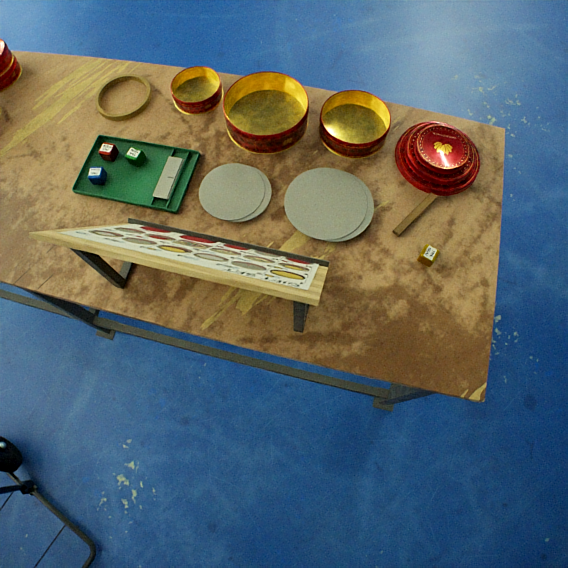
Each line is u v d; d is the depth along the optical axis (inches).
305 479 58.96
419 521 56.62
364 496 57.99
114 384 63.81
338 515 57.23
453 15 89.13
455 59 84.39
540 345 64.41
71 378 64.18
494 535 55.54
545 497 56.92
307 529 56.70
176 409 62.49
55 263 36.36
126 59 86.08
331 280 35.33
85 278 35.82
